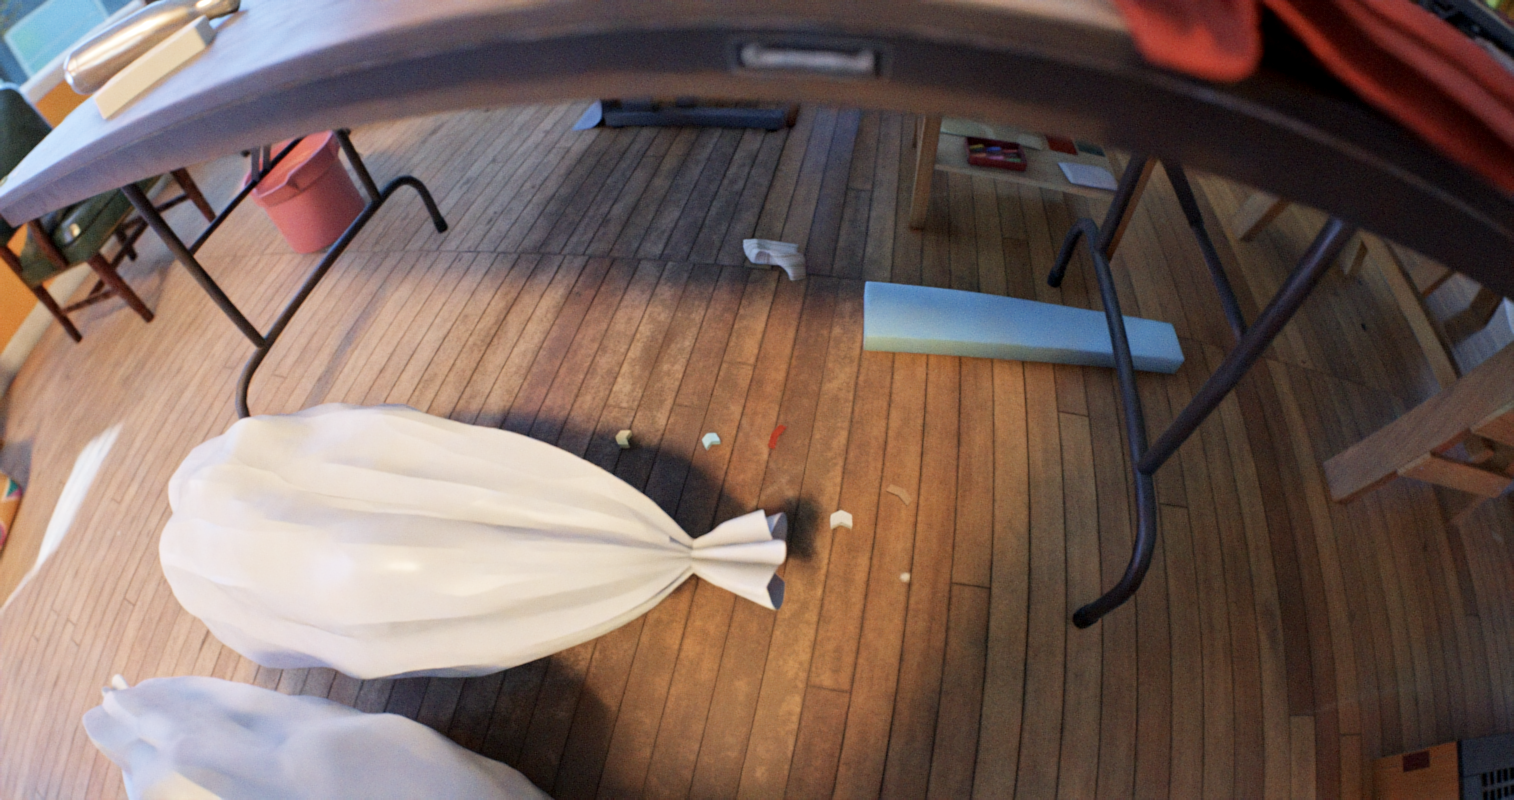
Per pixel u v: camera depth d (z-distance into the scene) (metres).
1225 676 0.670
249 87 0.229
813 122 1.454
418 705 0.735
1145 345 0.940
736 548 0.580
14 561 0.879
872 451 0.914
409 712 0.730
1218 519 0.800
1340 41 0.111
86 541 0.905
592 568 0.548
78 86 0.356
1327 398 0.904
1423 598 0.658
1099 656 0.715
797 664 0.751
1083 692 0.692
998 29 0.168
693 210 1.265
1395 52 0.091
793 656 0.757
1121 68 0.164
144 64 0.304
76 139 0.307
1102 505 0.834
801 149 1.380
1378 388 0.907
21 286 1.316
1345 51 0.110
